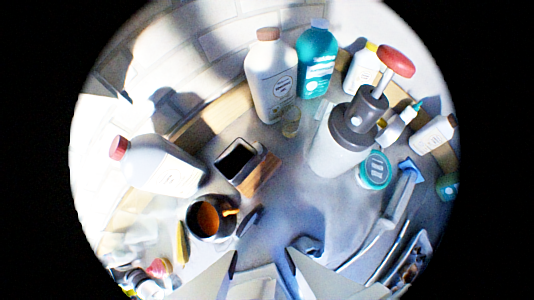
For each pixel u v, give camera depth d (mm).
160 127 252
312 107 364
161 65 164
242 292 171
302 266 64
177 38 146
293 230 262
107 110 128
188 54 186
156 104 212
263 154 258
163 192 223
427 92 185
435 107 182
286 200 287
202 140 345
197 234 230
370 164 240
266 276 215
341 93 373
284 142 336
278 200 289
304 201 281
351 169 289
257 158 218
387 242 207
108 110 131
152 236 283
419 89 207
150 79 167
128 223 286
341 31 291
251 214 179
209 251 262
